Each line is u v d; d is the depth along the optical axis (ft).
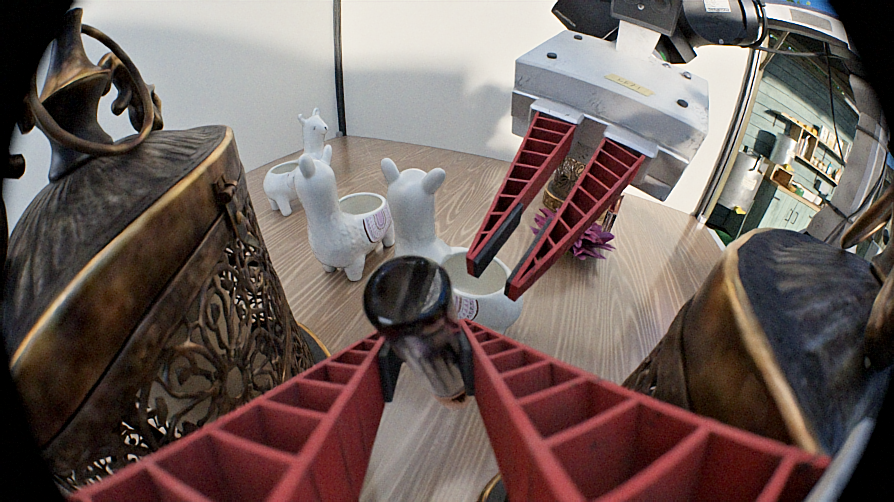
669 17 0.350
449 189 1.993
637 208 2.062
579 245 1.290
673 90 0.379
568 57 0.444
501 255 1.406
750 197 6.144
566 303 1.163
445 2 1.979
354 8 2.245
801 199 5.149
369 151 2.633
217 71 1.554
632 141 0.386
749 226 6.845
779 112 5.151
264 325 0.796
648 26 0.399
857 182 0.364
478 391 0.192
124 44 0.796
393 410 0.762
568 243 0.340
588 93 0.414
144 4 0.761
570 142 0.446
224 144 0.304
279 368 0.399
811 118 4.709
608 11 0.501
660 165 0.405
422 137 2.826
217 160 0.271
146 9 0.799
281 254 1.291
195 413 0.317
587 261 1.418
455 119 2.589
